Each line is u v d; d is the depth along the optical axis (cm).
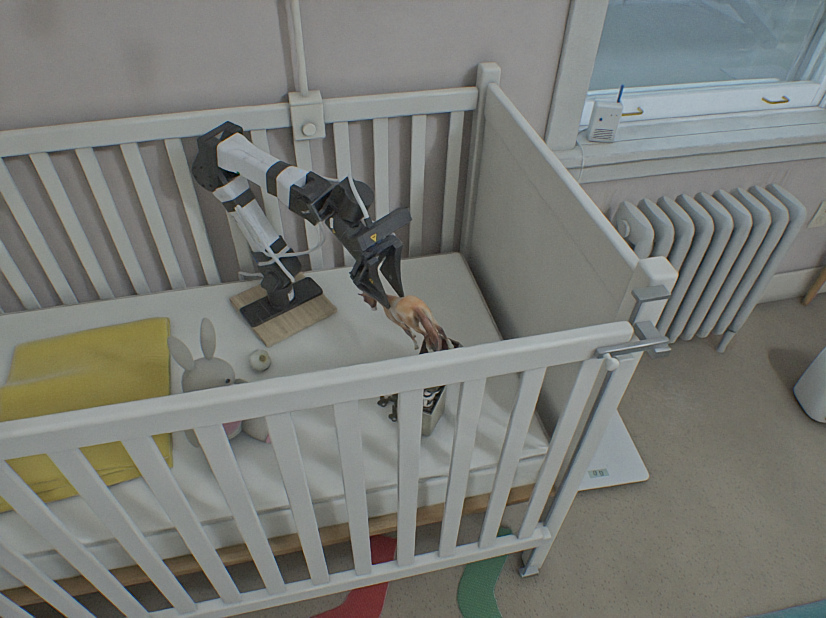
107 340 129.0
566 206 98.5
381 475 108.0
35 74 110.4
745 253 167.0
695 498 163.0
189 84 118.8
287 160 136.2
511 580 146.3
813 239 203.7
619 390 93.4
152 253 145.7
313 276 148.5
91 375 121.5
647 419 182.6
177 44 112.8
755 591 144.3
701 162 163.5
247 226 119.9
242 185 119.8
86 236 137.9
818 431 179.7
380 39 121.3
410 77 128.7
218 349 130.1
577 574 147.5
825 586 145.1
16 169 122.6
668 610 141.1
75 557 85.4
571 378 108.3
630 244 161.9
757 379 194.9
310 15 114.8
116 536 83.7
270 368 126.3
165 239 138.1
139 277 144.0
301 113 121.5
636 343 76.4
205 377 99.6
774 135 158.4
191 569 106.8
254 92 123.1
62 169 125.0
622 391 93.9
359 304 141.3
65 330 133.6
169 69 115.8
